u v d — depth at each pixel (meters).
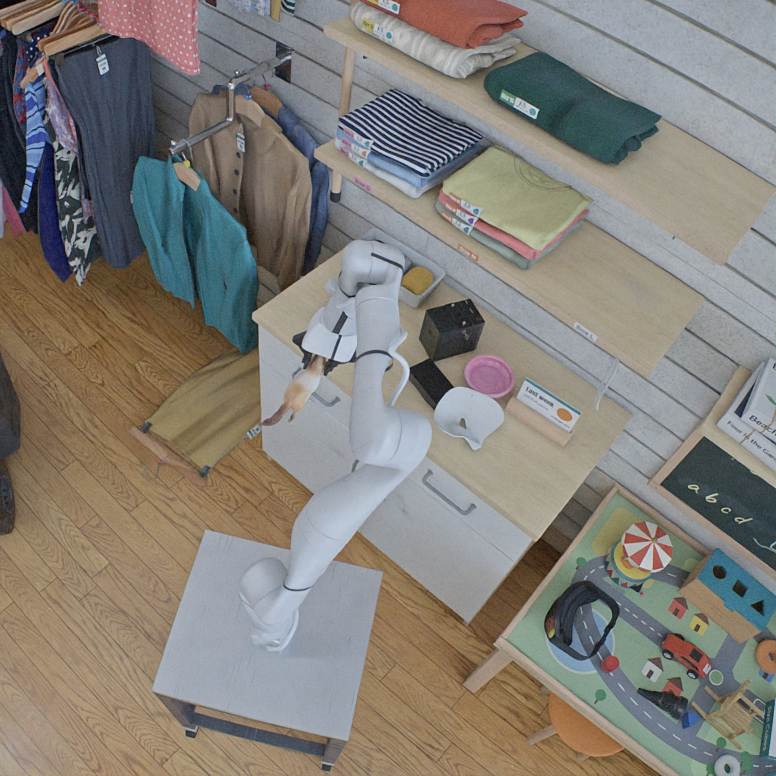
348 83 1.589
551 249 1.414
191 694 1.402
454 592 2.024
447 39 1.161
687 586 1.746
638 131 1.132
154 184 1.937
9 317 2.617
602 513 1.901
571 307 1.349
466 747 1.956
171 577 2.136
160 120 2.403
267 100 1.857
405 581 2.236
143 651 1.991
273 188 1.976
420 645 2.121
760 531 1.685
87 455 2.333
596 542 1.847
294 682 1.449
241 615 1.517
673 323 1.364
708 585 1.686
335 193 1.857
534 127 1.167
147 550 2.175
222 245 1.887
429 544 1.938
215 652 1.461
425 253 1.925
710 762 1.532
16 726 1.795
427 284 1.856
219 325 2.215
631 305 1.376
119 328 2.657
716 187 1.147
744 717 1.540
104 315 2.684
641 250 1.466
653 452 1.802
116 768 1.783
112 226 2.249
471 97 1.195
